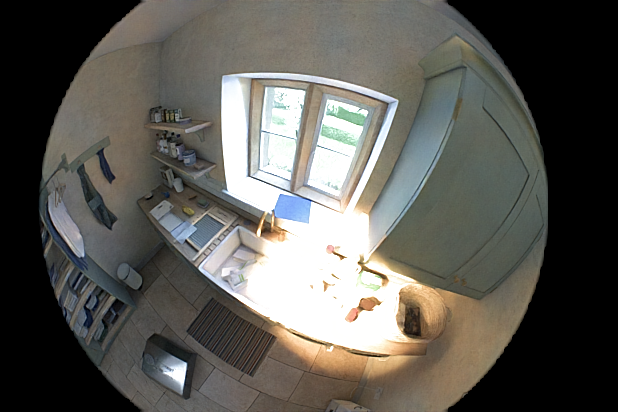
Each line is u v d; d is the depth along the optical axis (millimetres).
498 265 219
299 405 628
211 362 884
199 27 422
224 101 804
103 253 764
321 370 1003
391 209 500
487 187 197
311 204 1306
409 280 961
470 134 173
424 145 345
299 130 1073
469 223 280
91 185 522
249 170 1439
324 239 1055
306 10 300
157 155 1173
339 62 451
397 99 446
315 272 1056
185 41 511
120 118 649
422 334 601
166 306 1187
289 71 553
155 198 1306
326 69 493
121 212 1015
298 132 1113
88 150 405
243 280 1084
